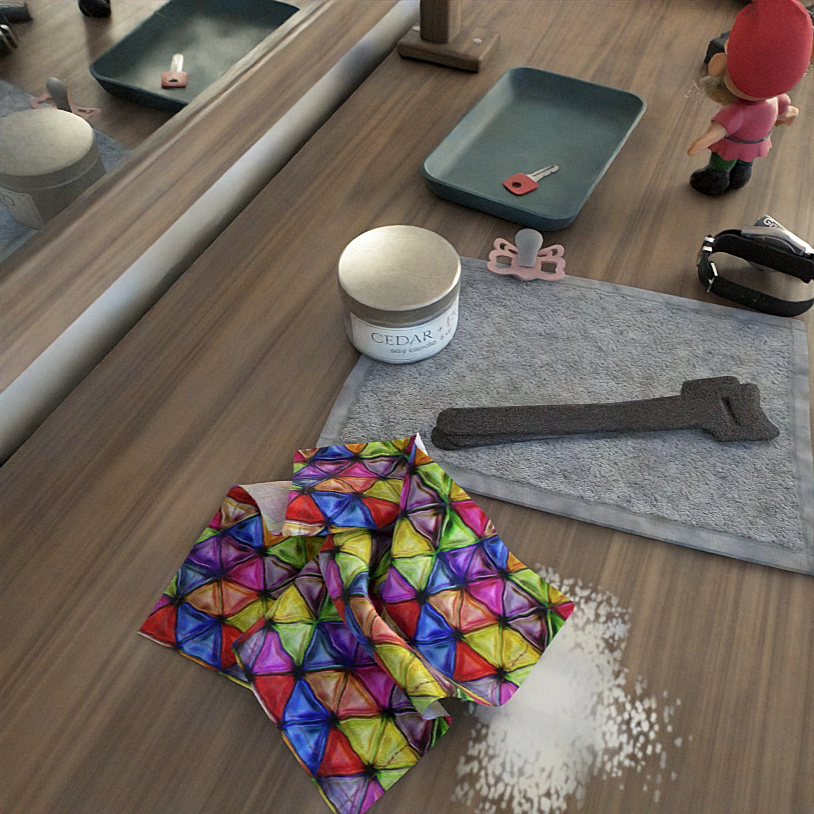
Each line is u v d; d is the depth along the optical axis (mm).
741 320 441
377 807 286
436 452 385
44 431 404
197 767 296
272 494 345
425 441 390
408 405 405
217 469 386
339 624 326
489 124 581
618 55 656
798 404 400
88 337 451
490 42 646
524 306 452
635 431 386
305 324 452
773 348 426
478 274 472
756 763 293
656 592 339
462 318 447
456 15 637
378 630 287
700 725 302
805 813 282
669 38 674
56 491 379
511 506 369
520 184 529
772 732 300
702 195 526
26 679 319
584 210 517
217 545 356
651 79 629
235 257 493
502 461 381
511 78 604
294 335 446
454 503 333
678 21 695
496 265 477
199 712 309
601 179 540
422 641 321
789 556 344
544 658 320
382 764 294
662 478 373
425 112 602
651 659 319
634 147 565
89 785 292
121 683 317
